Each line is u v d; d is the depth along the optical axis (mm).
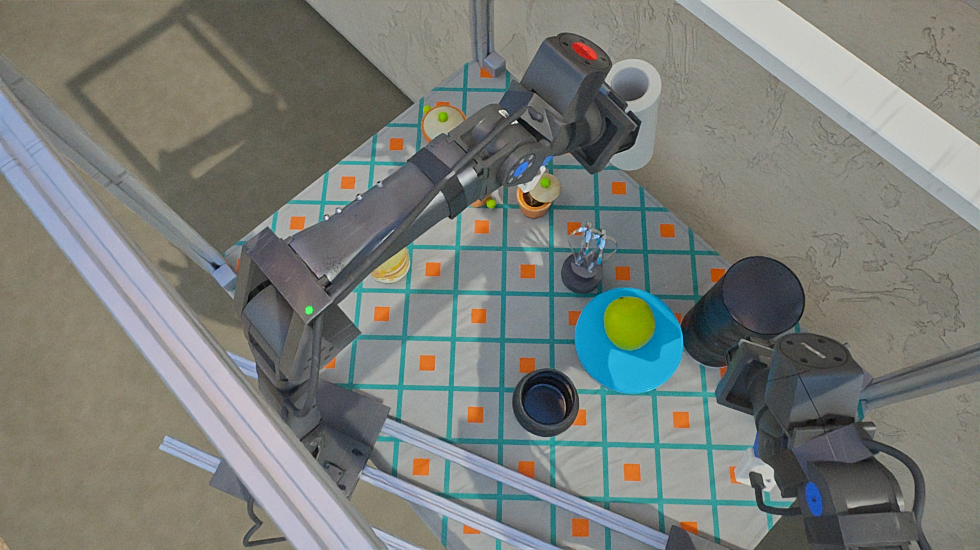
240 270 543
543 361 968
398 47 1768
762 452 607
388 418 922
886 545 485
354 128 1957
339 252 530
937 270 842
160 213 817
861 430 533
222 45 2063
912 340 972
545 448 925
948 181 372
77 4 2121
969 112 666
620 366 885
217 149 1934
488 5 1022
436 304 999
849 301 1024
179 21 2096
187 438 1647
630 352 891
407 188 561
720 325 824
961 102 665
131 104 1989
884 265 910
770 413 610
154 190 1888
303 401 687
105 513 1587
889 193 816
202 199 1878
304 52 2053
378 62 1981
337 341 577
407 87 1933
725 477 911
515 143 582
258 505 876
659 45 957
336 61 2040
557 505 881
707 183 1100
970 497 1137
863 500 501
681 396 950
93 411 1671
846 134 805
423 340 980
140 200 785
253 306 566
